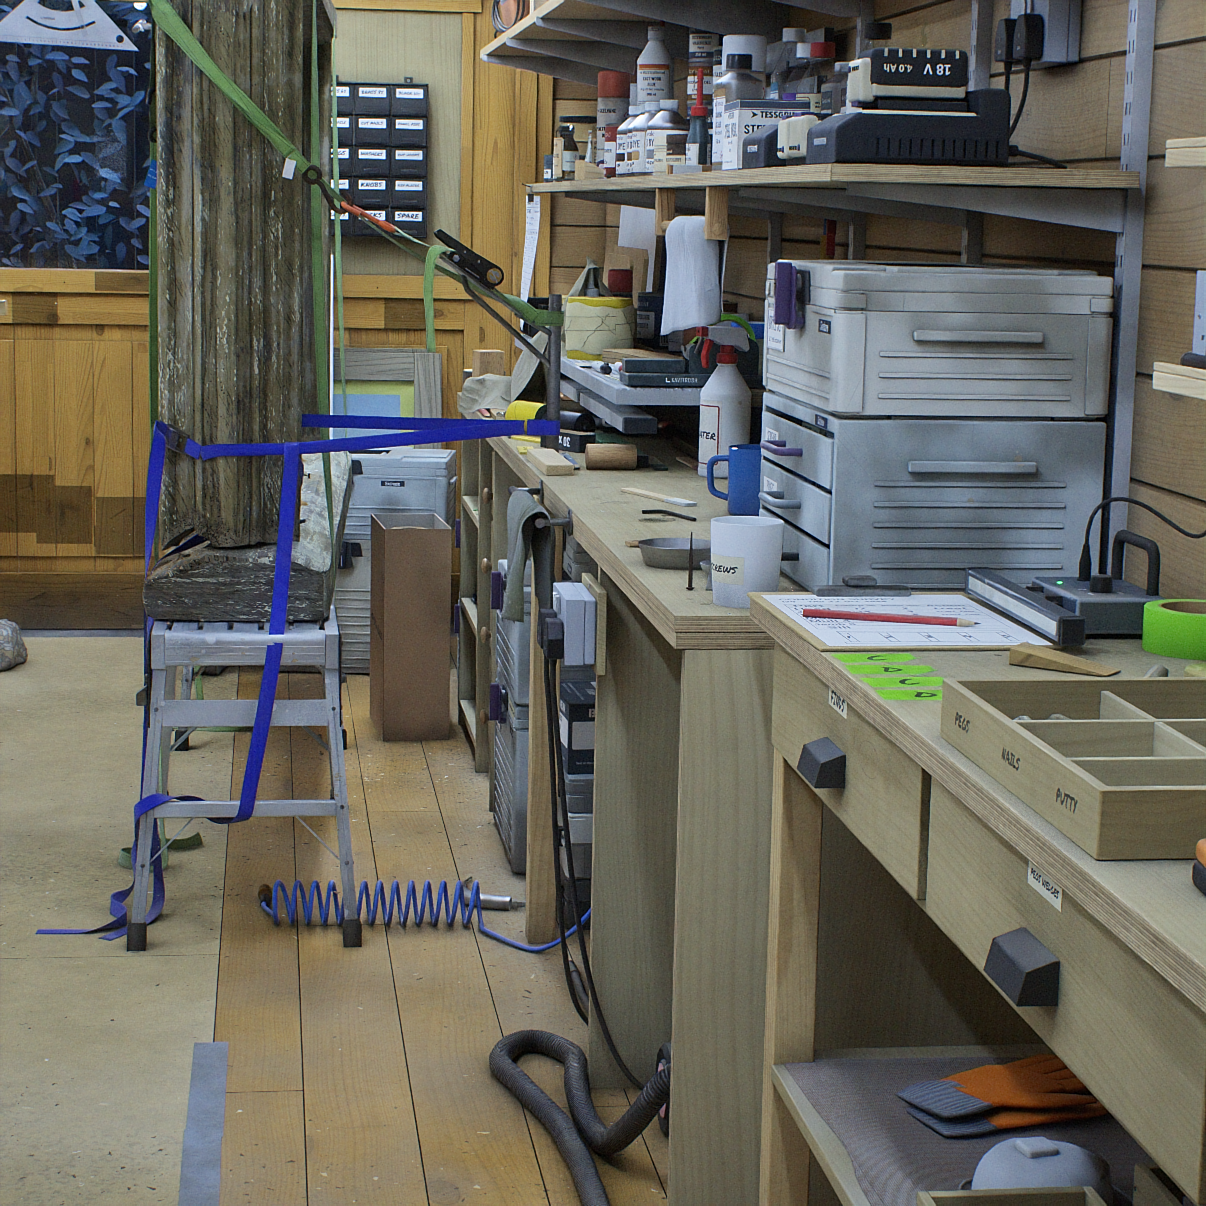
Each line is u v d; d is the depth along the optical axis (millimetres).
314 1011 3642
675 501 3530
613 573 3026
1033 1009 1623
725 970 2633
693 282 3392
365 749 5397
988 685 1845
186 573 4031
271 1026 3571
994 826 1668
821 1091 2456
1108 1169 2170
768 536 2608
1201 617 2193
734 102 3250
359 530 6192
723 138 3358
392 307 6727
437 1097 3302
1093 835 1507
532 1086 3262
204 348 4019
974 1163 2275
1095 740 1741
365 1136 3158
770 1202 2557
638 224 5915
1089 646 2258
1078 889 1494
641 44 4998
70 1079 3339
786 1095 2462
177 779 5080
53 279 6584
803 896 2509
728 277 4962
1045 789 1601
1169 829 1505
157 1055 3440
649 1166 3080
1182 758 1624
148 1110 3232
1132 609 2291
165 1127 3174
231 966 3847
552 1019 3629
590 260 4768
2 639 6201
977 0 3144
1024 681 1848
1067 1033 1553
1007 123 2598
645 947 3325
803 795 2492
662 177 3589
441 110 6661
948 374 2586
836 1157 2288
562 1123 3135
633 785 3286
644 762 3283
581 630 3178
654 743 3281
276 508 4124
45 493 6687
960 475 2607
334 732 3978
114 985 3742
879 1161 2273
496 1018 3628
